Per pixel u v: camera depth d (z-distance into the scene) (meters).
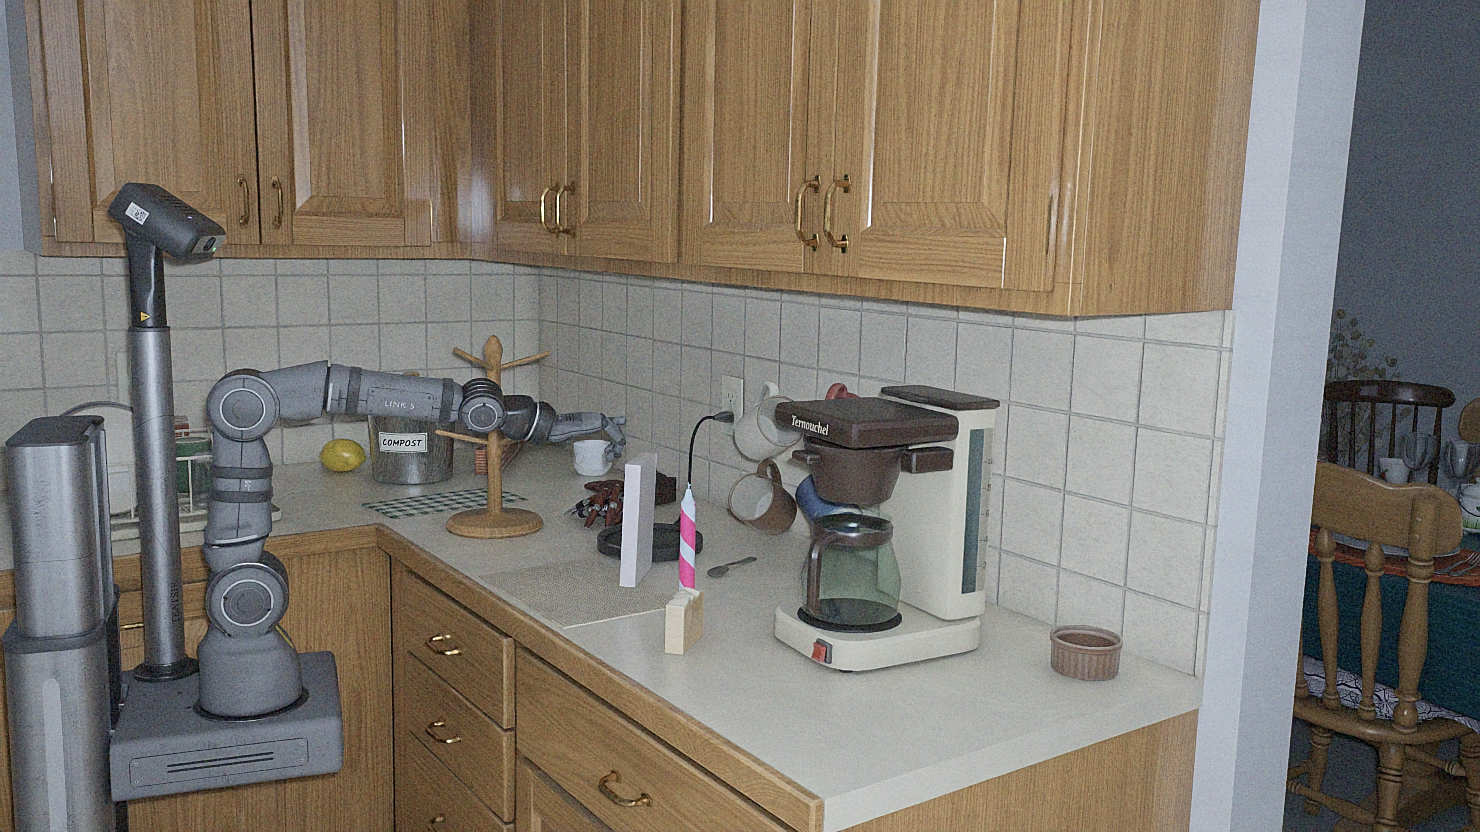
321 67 2.346
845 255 1.569
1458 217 4.663
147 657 1.804
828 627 1.570
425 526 2.208
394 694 2.312
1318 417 1.527
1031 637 1.689
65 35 2.099
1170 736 1.531
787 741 1.330
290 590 2.180
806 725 1.374
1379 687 2.682
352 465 2.635
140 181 2.196
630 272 2.059
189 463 2.134
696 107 1.824
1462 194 4.646
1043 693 1.487
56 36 2.092
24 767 1.529
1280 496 1.503
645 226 1.969
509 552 2.050
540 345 3.025
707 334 2.412
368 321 2.781
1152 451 1.584
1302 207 1.441
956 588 1.605
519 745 1.803
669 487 2.415
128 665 2.026
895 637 1.552
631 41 1.966
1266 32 1.428
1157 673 1.565
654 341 2.579
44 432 1.554
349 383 1.664
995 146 1.356
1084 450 1.673
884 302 1.982
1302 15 1.392
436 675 2.073
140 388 1.735
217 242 1.772
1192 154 1.392
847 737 1.345
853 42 1.528
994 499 1.815
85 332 2.458
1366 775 3.402
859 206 1.540
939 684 1.507
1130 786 1.497
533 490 2.518
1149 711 1.494
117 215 1.662
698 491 2.480
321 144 2.366
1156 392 1.573
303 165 2.356
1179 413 1.547
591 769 1.617
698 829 1.406
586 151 2.124
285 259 2.658
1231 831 1.545
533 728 1.759
